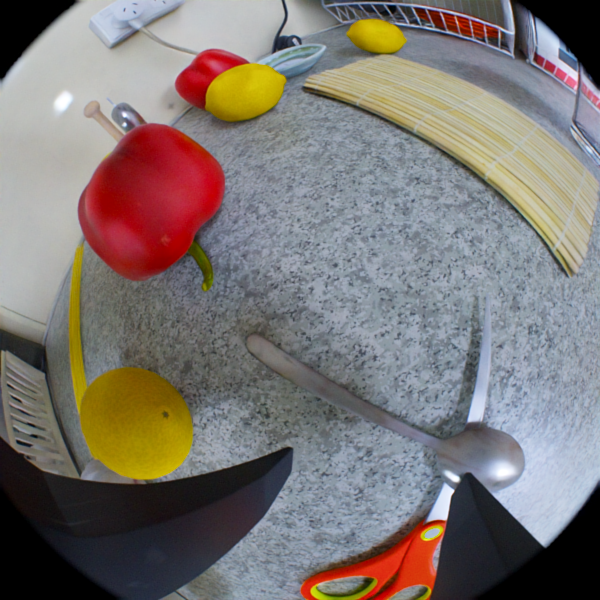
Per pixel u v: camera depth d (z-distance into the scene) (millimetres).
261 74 127
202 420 98
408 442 70
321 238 110
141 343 126
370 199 109
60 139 134
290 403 89
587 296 51
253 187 137
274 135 152
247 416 92
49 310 218
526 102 94
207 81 161
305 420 85
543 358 58
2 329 133
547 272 67
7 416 61
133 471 53
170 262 97
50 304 217
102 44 84
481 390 63
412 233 97
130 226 78
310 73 186
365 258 100
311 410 86
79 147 166
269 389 94
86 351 150
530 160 76
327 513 66
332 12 259
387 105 118
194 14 137
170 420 66
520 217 79
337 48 211
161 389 75
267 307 107
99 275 176
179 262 136
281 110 165
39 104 72
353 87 134
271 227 121
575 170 57
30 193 132
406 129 118
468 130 95
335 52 204
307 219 116
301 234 114
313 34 284
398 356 83
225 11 160
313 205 118
